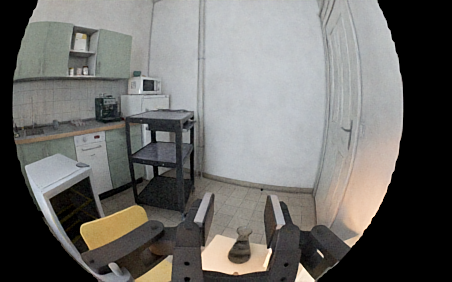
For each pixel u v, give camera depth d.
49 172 0.590
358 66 0.740
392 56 0.263
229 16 2.361
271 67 2.146
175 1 2.801
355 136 0.777
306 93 1.948
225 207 1.880
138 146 2.277
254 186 2.318
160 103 2.593
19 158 0.544
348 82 1.024
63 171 0.676
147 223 0.077
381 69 0.426
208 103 2.603
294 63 1.996
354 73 0.833
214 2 2.453
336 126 1.360
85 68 1.809
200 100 2.663
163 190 1.887
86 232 0.399
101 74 1.932
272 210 0.091
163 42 2.956
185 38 2.733
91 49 1.900
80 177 0.721
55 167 0.679
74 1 1.521
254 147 2.312
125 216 0.585
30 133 1.027
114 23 2.319
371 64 0.551
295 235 0.063
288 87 2.058
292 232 0.066
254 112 2.291
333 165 1.276
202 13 2.506
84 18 1.786
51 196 0.440
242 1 2.246
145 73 3.089
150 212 1.687
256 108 2.275
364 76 0.677
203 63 2.605
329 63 1.669
